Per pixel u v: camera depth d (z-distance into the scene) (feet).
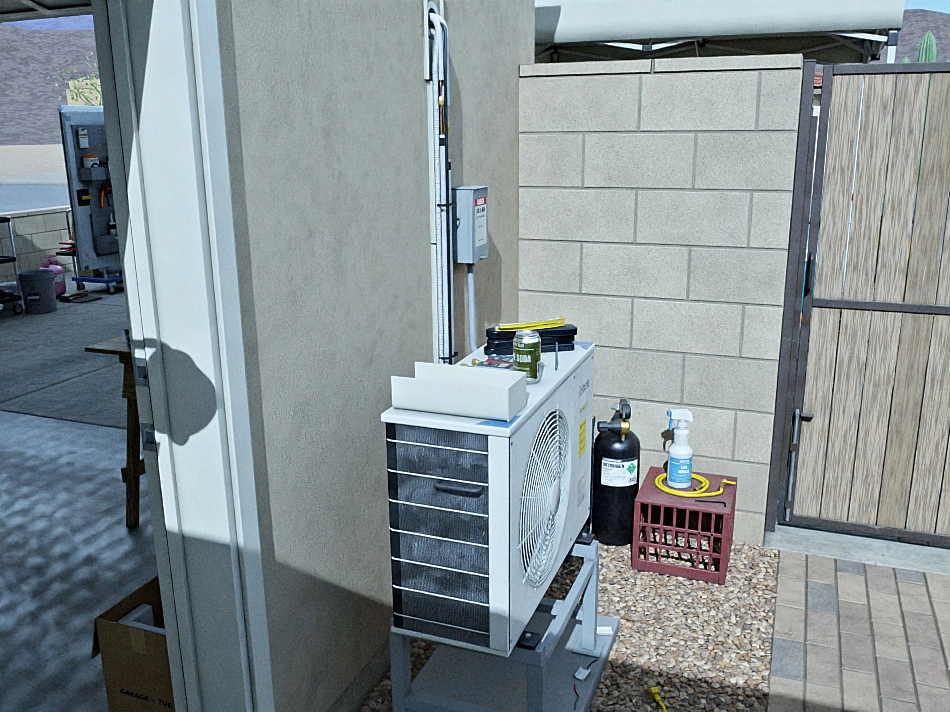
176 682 6.185
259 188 5.632
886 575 9.885
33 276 24.587
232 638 5.860
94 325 23.325
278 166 5.813
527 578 6.774
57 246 31.950
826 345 10.235
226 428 5.510
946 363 9.795
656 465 10.932
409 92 7.599
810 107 9.609
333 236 6.576
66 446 14.290
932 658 8.318
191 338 5.338
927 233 9.539
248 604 5.826
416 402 5.985
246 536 5.733
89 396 17.008
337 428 6.887
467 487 5.817
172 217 5.161
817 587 9.650
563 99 10.220
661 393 10.672
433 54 7.873
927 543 10.650
